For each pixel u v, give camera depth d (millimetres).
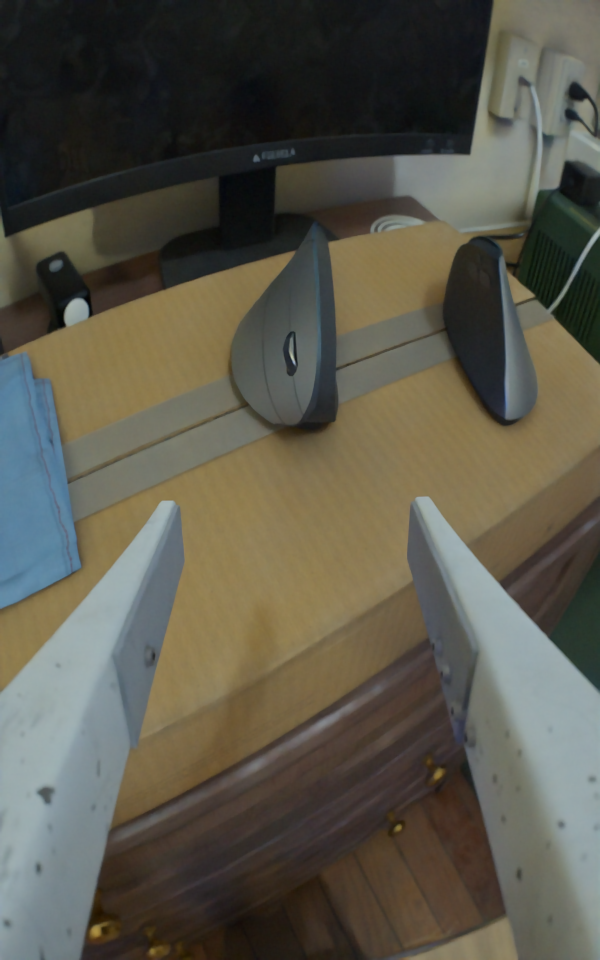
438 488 282
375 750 456
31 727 58
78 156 357
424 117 480
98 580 234
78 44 305
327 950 820
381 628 259
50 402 295
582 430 321
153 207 553
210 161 415
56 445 272
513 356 302
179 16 329
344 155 469
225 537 255
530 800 52
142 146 380
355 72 421
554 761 53
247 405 310
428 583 101
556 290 598
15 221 358
